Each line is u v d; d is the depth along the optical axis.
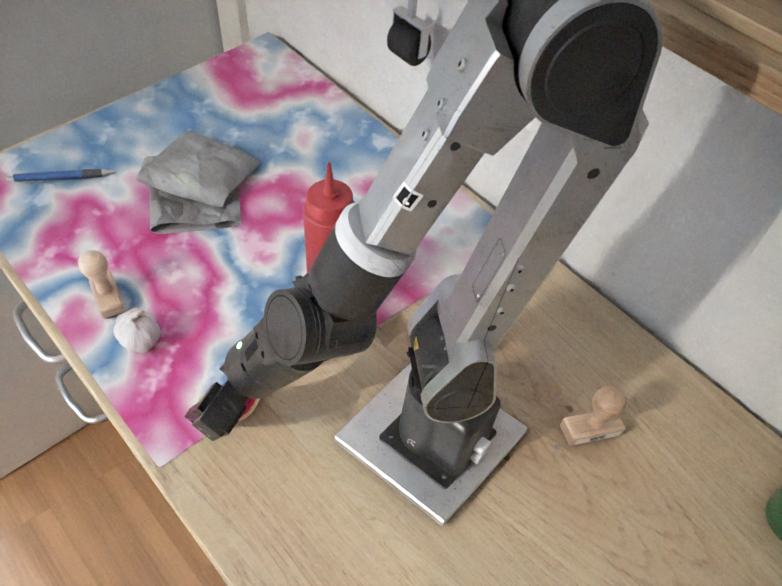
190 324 0.765
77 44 1.037
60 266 0.809
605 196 0.726
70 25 1.011
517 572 0.627
